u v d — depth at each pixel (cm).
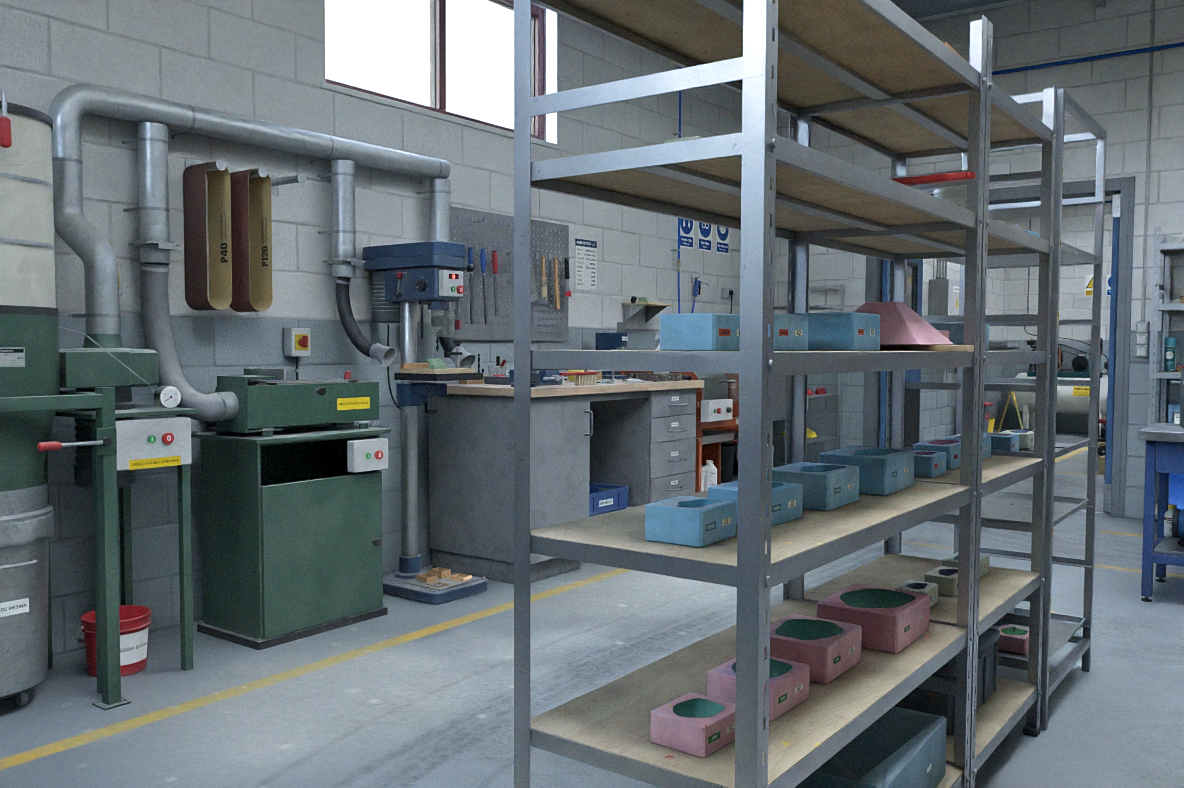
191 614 329.8
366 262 441.7
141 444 307.7
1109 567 491.2
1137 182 625.4
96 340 317.5
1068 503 331.9
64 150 328.6
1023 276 1316.7
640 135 625.2
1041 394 274.8
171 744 268.6
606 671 330.6
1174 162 613.0
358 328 427.4
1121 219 630.4
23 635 287.2
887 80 215.0
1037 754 264.4
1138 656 349.1
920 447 251.5
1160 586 452.3
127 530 350.2
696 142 139.3
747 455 136.0
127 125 359.6
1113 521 622.3
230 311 395.8
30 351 281.9
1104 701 304.4
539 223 544.7
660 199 188.9
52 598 344.2
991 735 241.5
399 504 471.9
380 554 395.4
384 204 458.2
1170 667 337.2
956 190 261.9
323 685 315.8
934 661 200.7
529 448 159.4
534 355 158.5
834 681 185.3
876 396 736.3
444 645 358.5
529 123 156.7
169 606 379.3
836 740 160.6
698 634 373.6
